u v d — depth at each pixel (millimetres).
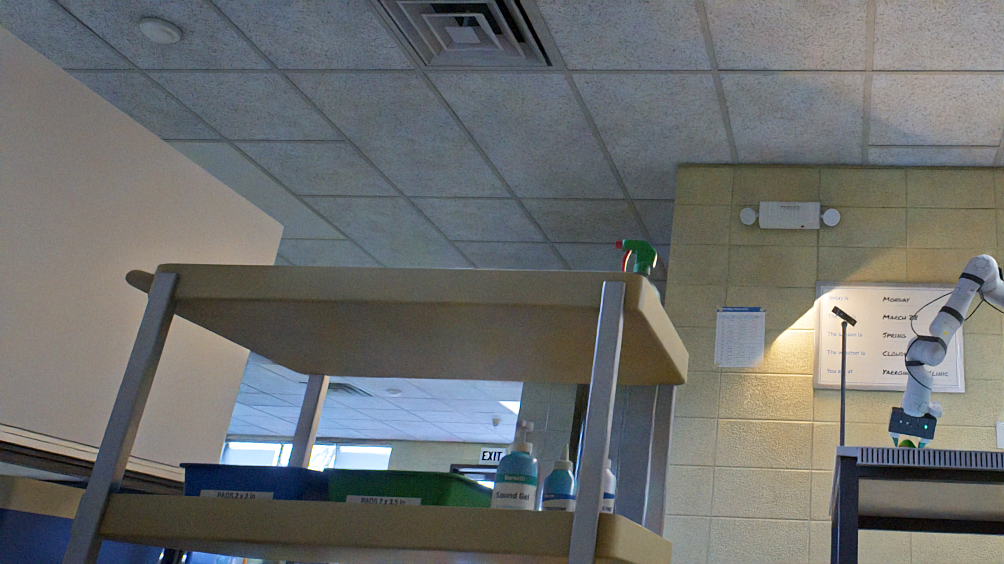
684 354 1707
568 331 1454
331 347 1607
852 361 4044
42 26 3659
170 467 2239
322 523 1243
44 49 3813
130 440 1313
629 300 1345
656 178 4658
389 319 1438
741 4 3334
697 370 4082
